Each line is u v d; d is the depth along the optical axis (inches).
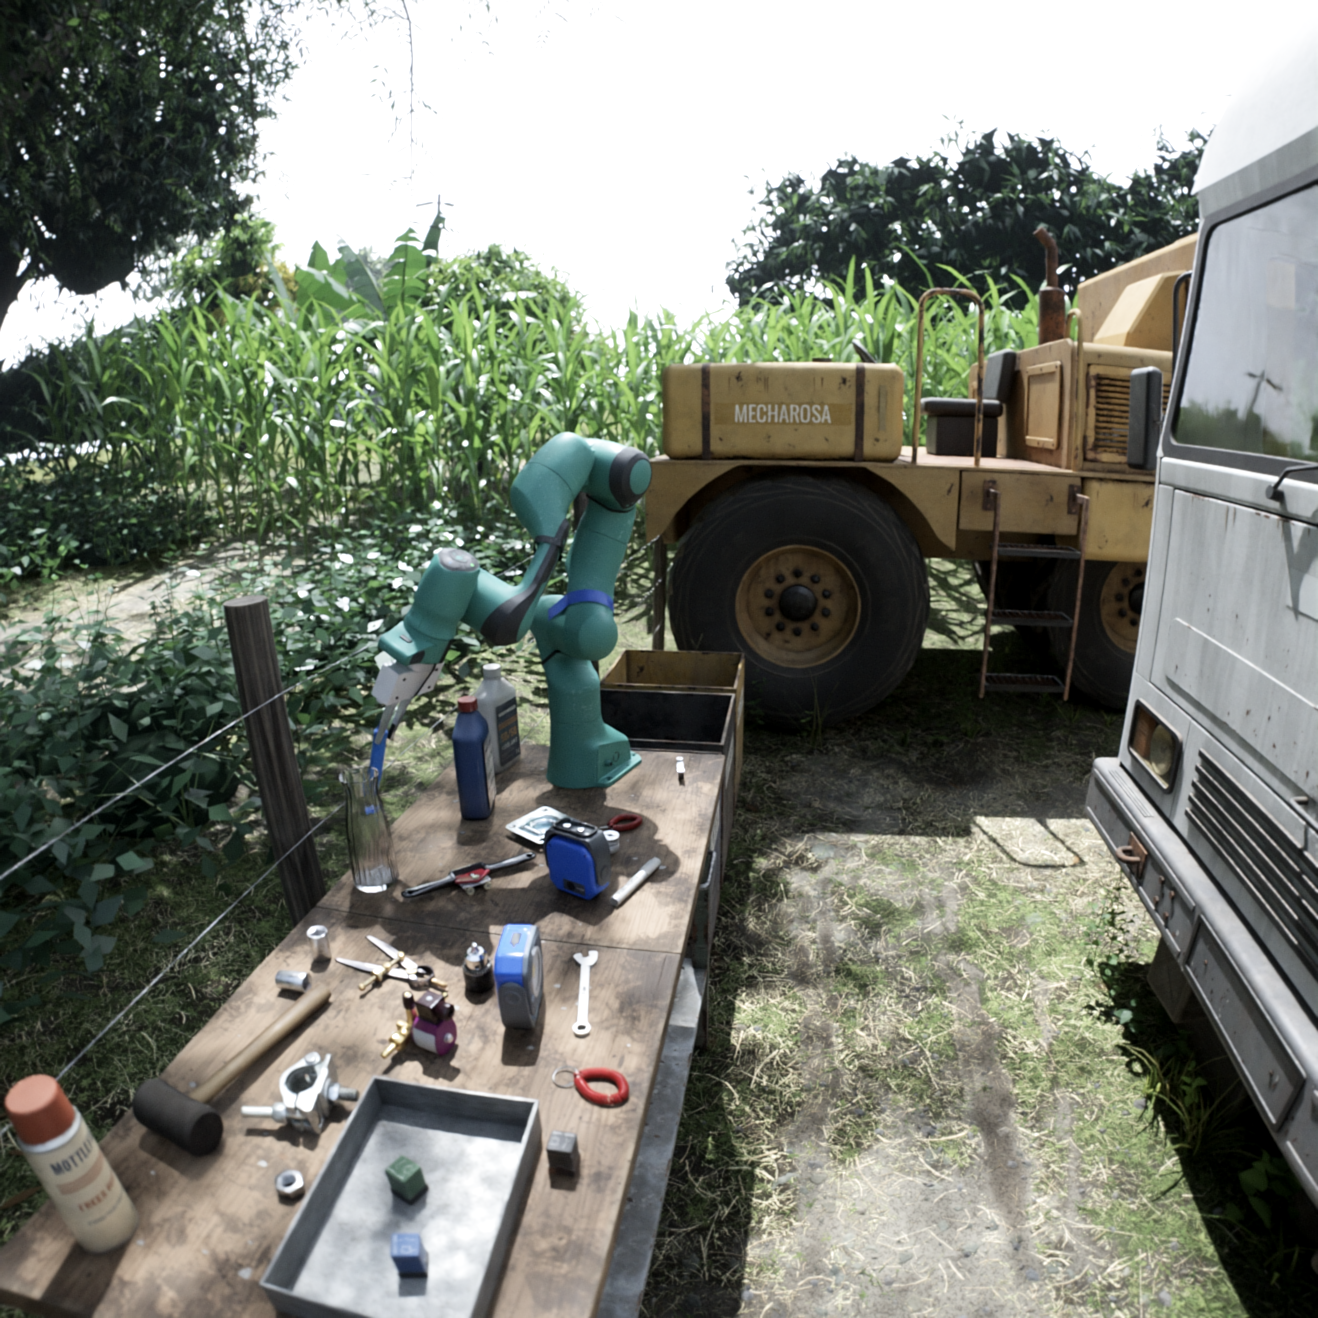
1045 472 135.21
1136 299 147.53
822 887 108.58
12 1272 21.46
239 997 39.13
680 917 47.94
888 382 136.88
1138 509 134.25
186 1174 26.99
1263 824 53.93
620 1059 36.38
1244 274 68.89
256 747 51.87
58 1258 22.04
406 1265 23.60
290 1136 30.24
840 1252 54.40
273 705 51.68
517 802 63.00
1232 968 51.98
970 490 138.57
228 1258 23.39
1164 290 139.09
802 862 115.15
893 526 145.46
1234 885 57.45
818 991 87.60
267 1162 28.56
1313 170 47.79
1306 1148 37.73
